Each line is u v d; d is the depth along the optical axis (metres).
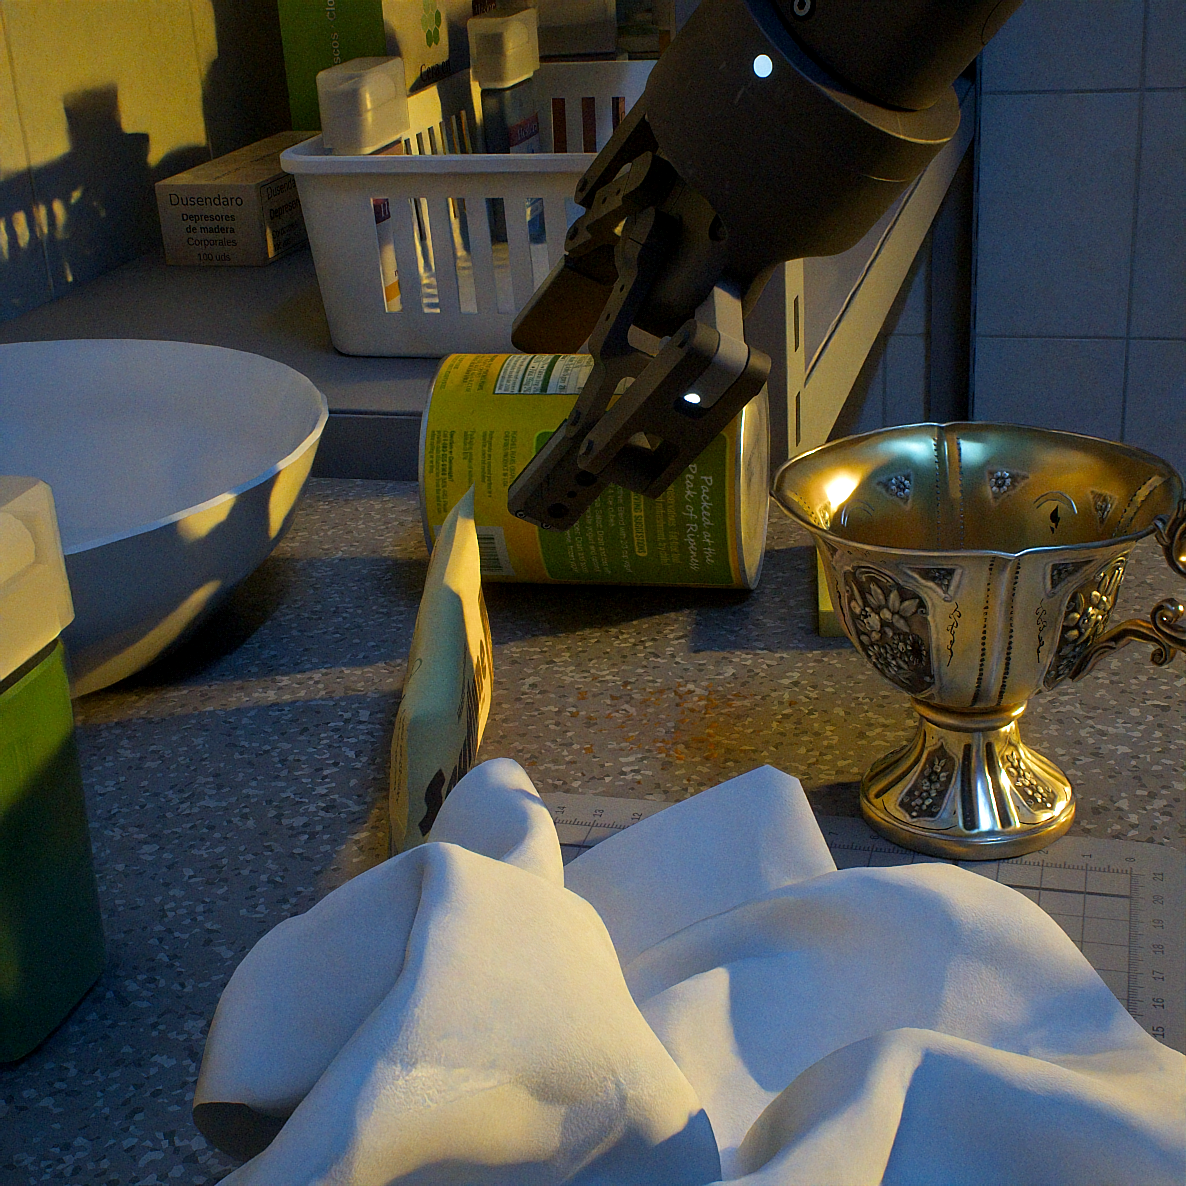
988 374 1.606
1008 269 1.566
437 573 0.474
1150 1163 0.294
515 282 0.788
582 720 0.529
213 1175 0.360
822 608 0.569
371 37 1.135
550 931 0.295
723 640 0.573
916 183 1.125
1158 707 0.516
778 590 0.606
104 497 0.678
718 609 0.595
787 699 0.534
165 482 0.671
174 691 0.562
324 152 0.833
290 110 1.170
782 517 0.666
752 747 0.508
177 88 1.116
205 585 0.538
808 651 0.562
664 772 0.498
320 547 0.666
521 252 0.781
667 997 0.347
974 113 1.474
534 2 1.583
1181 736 0.500
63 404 0.692
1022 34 1.490
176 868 0.467
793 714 0.525
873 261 0.945
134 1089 0.386
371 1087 0.264
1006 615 0.409
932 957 0.356
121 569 0.507
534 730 0.525
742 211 0.492
